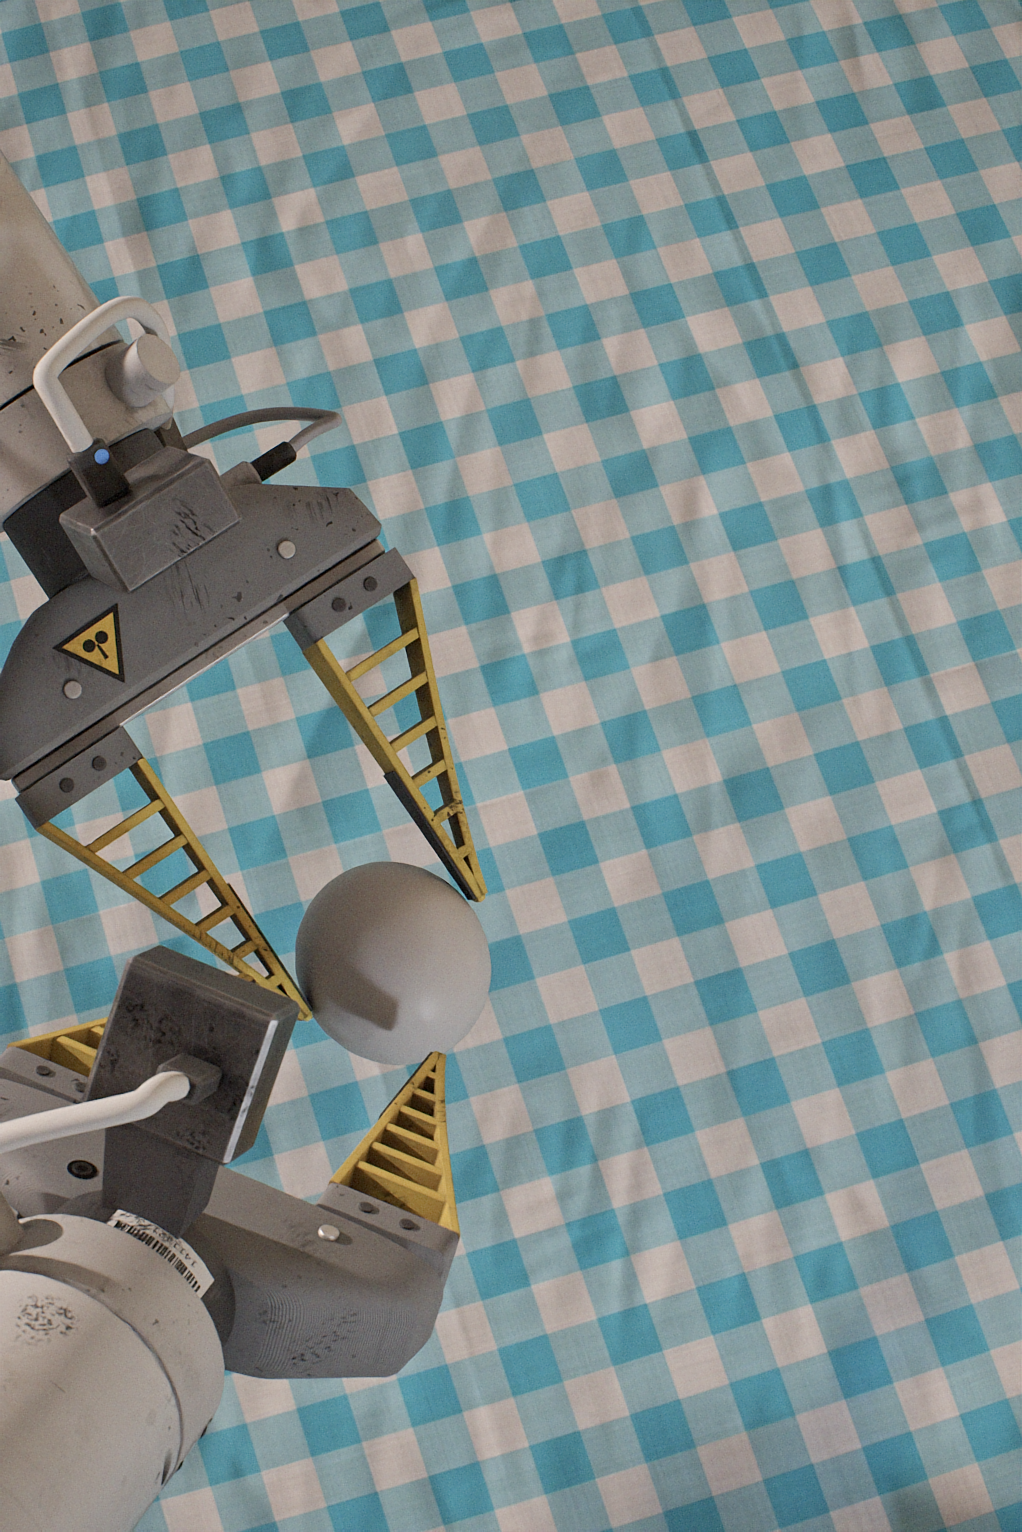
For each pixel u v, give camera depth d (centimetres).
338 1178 80.2
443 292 132.6
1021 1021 118.0
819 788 122.3
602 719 123.5
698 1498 109.4
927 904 120.1
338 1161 115.0
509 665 124.5
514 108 137.3
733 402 130.3
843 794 122.2
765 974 118.7
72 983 118.0
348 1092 116.3
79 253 133.4
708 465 128.9
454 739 123.0
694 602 125.9
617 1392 111.2
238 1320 75.4
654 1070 116.9
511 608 125.7
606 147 136.3
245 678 124.1
